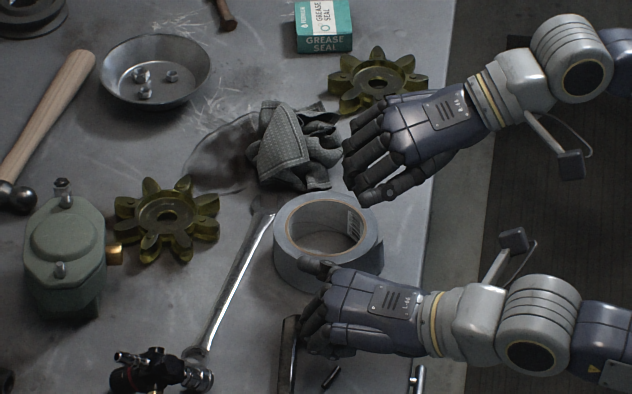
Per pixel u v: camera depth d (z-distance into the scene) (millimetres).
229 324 1504
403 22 1872
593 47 1401
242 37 1849
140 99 1741
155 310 1518
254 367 1464
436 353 1306
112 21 1872
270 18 1877
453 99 1436
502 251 1351
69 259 1467
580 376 1265
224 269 1560
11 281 1547
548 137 1415
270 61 1814
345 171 1450
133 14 1883
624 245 2842
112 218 1614
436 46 1837
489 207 2919
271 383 1449
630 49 1428
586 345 1237
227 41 1843
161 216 1618
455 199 2941
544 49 1427
